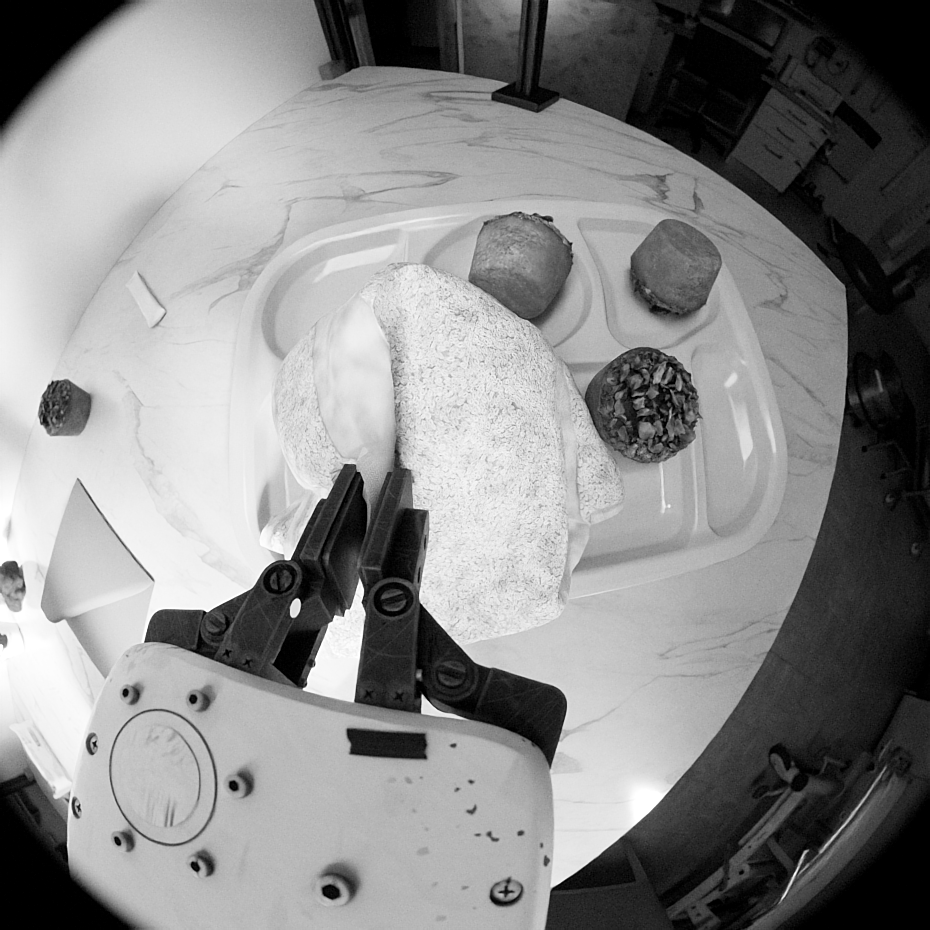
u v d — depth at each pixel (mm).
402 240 207
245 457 178
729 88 826
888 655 794
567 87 664
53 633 178
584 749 168
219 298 220
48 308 179
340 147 246
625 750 166
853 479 967
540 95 242
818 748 758
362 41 615
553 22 423
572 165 234
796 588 177
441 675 65
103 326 227
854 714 761
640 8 294
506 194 227
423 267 110
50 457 208
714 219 225
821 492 187
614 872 733
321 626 87
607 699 173
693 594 181
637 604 182
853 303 1109
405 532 98
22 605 176
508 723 61
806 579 919
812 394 199
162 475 200
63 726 155
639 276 181
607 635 180
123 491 199
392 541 90
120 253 241
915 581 844
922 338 1059
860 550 916
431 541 139
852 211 1002
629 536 183
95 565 182
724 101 838
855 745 706
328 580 87
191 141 219
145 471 201
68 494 201
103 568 182
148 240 243
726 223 225
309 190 236
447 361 116
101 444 206
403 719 51
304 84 274
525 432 131
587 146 239
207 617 68
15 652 148
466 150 238
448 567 152
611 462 170
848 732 741
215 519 195
